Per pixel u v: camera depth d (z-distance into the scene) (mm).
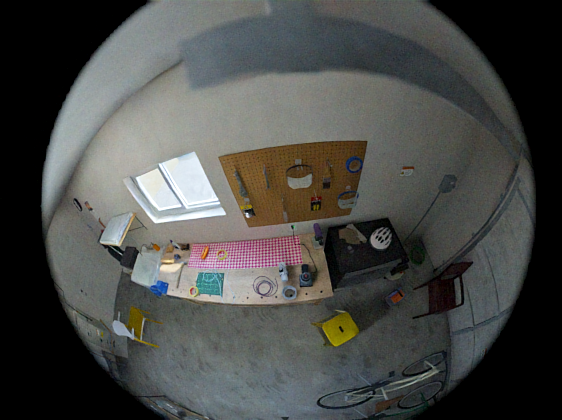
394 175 1049
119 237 845
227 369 1093
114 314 1152
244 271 1272
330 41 65
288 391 879
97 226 1205
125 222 957
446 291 1054
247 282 1199
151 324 1357
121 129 522
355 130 789
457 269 964
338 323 1070
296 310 1717
